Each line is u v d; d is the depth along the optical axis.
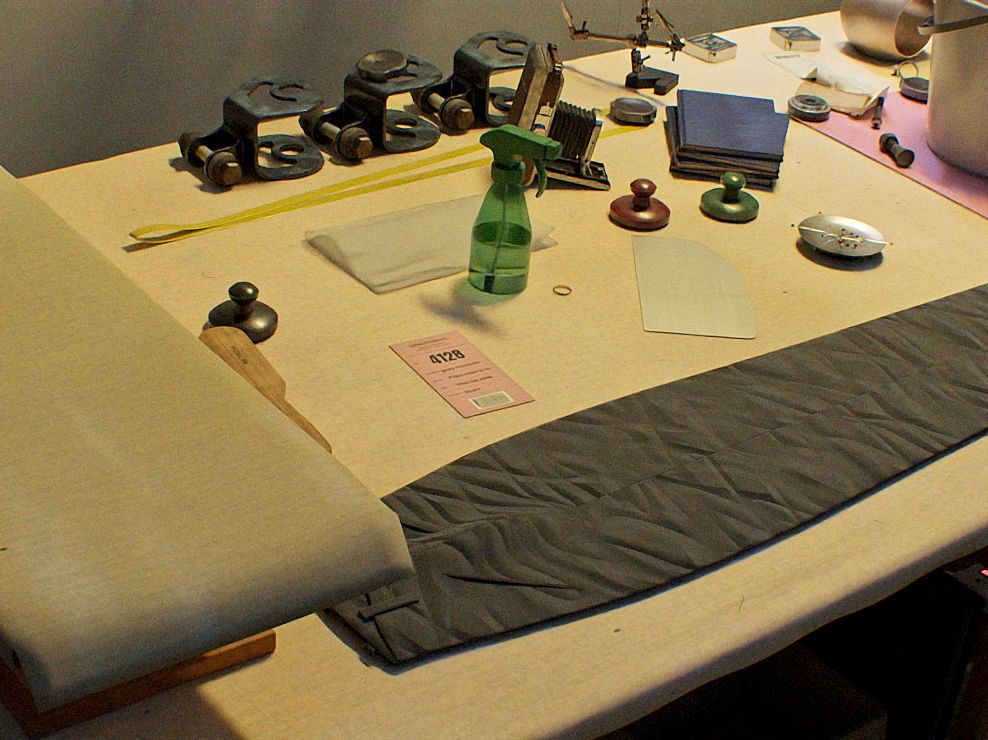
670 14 3.215
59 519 1.267
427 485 1.640
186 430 1.380
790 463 1.719
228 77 2.692
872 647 2.204
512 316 1.941
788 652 2.287
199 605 1.212
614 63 2.624
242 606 1.228
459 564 1.525
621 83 2.557
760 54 2.719
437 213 2.141
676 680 1.461
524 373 1.842
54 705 1.146
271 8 2.682
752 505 1.653
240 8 2.648
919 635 2.133
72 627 1.166
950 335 1.971
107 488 1.307
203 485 1.320
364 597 1.485
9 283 1.557
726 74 2.629
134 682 1.355
